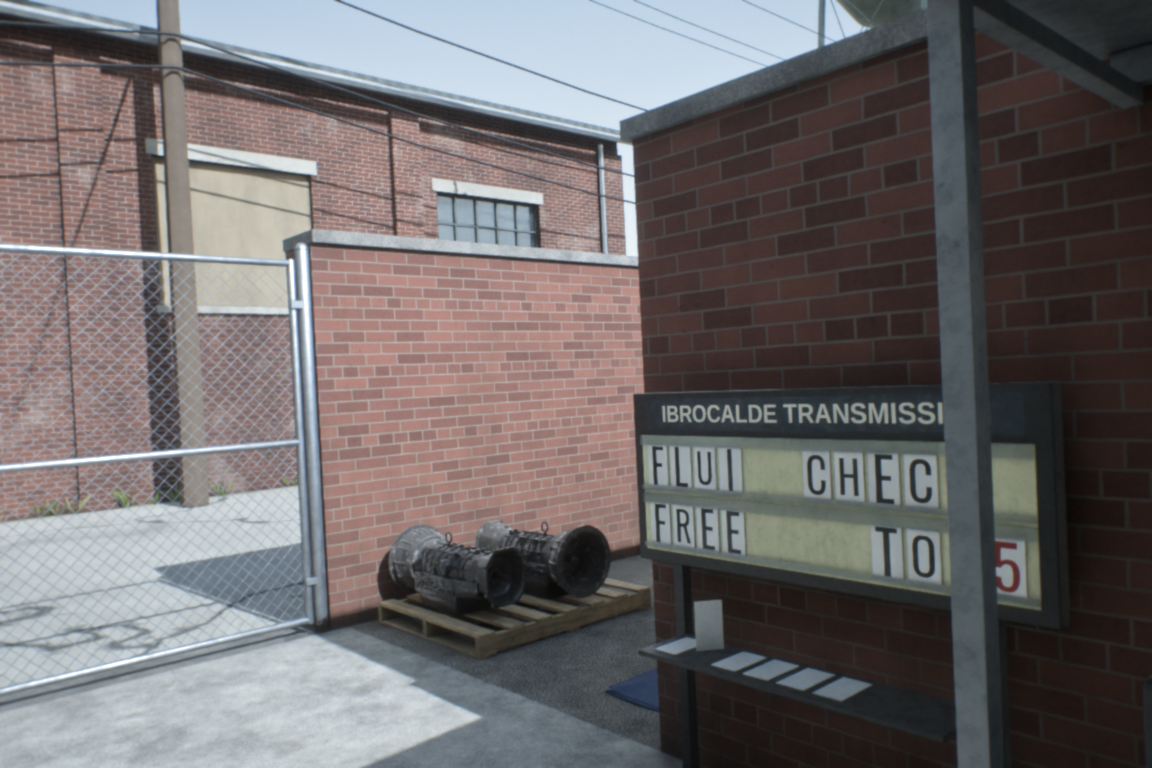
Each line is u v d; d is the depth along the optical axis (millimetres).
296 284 4973
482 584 4428
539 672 3986
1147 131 1880
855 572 2295
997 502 2008
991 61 2118
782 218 2593
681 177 2884
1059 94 2007
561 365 6025
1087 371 1991
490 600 4399
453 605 4602
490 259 5633
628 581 5673
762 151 2636
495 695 3719
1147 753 1533
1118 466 1953
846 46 2375
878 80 2342
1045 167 2037
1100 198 1954
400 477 5157
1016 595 1980
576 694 3685
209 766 3144
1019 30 1425
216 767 3133
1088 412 1993
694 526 2712
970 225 1275
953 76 1276
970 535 1290
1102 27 1685
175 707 3762
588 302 6209
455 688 3829
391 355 5133
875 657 2431
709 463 2647
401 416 5170
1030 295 2076
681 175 2883
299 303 4768
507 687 3810
